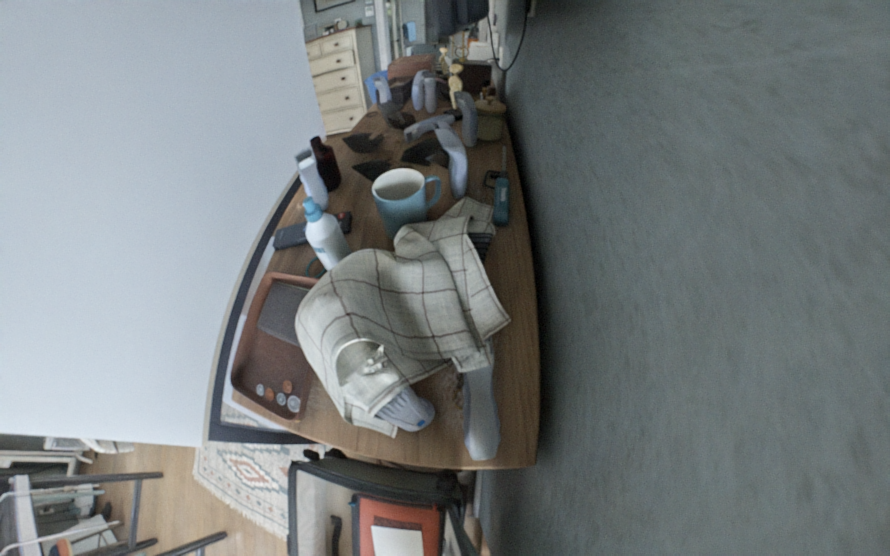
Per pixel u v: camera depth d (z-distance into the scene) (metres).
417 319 0.268
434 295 0.290
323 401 0.293
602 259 0.227
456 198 0.489
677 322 0.110
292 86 0.476
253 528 0.509
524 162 0.584
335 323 0.181
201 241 0.312
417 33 3.011
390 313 0.247
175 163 0.200
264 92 0.376
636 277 0.166
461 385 0.313
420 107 0.740
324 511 0.359
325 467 0.347
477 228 0.368
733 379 0.054
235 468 0.706
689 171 0.092
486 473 0.727
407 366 0.203
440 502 0.306
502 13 0.660
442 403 0.300
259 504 0.617
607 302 0.212
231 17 0.151
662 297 0.130
